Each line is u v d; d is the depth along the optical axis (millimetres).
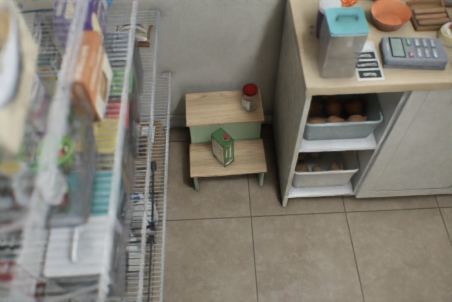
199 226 2053
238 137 2108
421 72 1351
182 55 1935
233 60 1977
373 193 1982
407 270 1932
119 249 1042
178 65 1986
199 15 1752
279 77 2006
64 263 916
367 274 1924
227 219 2072
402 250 1983
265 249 1989
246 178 2194
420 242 2003
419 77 1340
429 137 1617
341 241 2008
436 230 2035
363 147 1680
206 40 1867
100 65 961
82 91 886
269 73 2062
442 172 1856
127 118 1200
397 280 1908
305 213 2087
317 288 1891
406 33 1448
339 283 1903
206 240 2015
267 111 2304
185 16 1753
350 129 1624
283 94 1904
